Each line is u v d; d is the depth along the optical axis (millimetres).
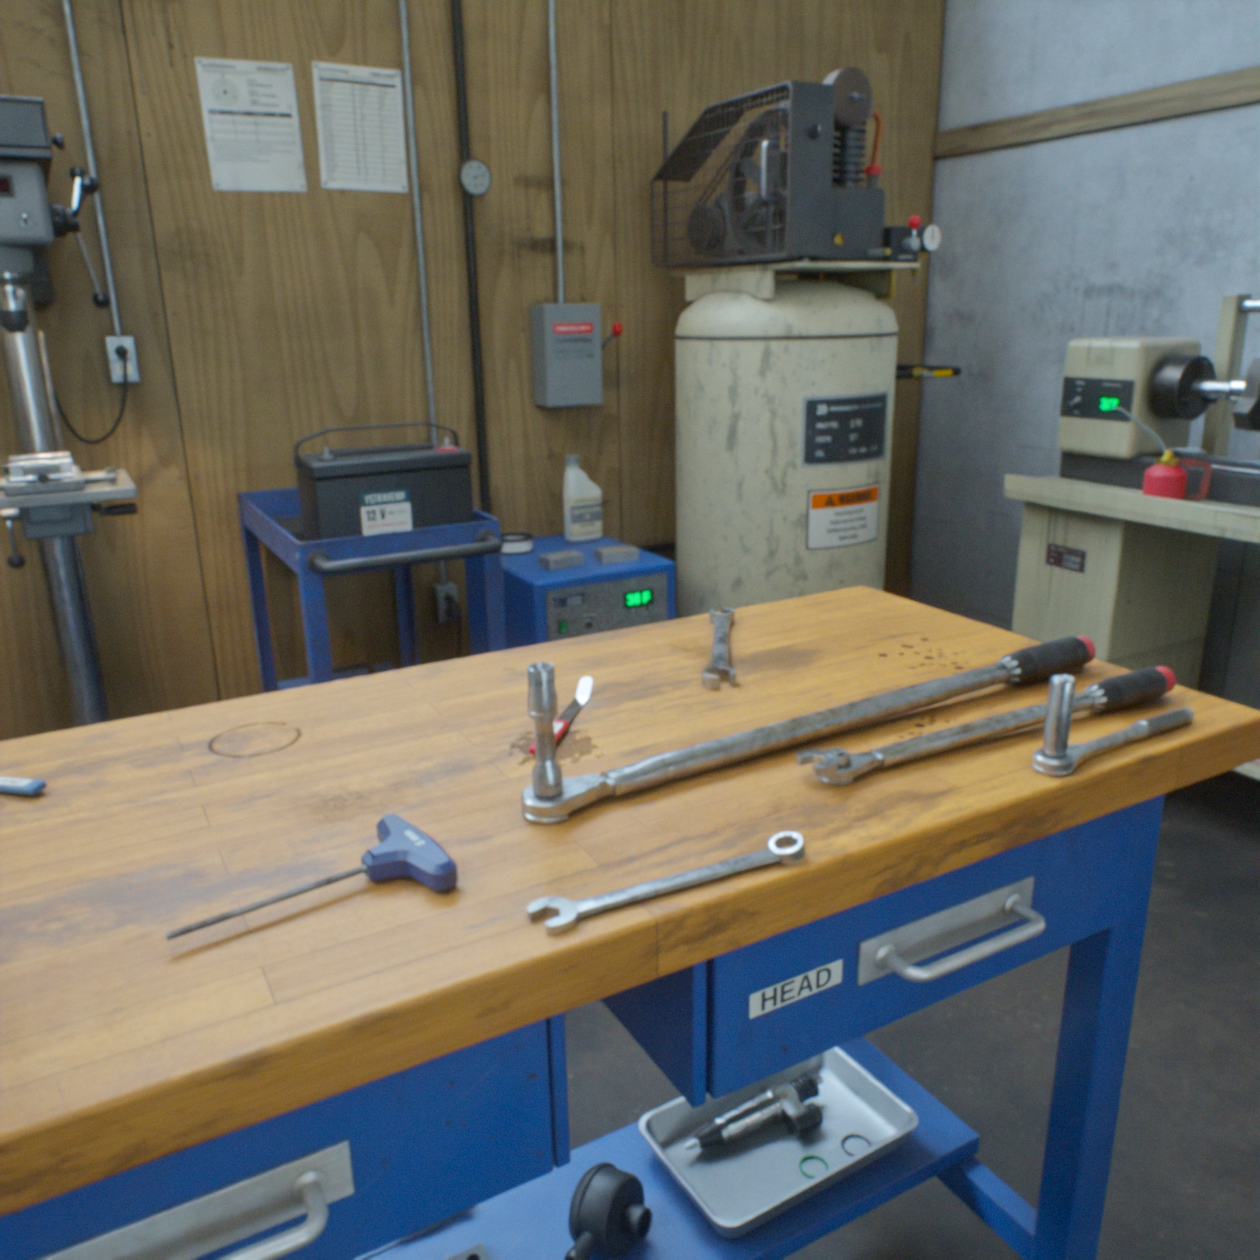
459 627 2883
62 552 2190
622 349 3075
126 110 2331
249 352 2580
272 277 2563
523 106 2757
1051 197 3102
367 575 2868
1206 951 2035
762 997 755
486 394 2905
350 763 879
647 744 906
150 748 917
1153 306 2876
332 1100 601
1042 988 1935
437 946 623
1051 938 917
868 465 2775
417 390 2808
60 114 2274
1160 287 2850
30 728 2551
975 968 873
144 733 951
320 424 2707
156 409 2511
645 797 808
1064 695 815
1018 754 872
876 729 928
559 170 2814
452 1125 647
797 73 3129
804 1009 781
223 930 644
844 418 2688
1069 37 2969
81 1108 501
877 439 2779
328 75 2511
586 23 2783
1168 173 2780
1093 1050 1042
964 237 3408
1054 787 815
